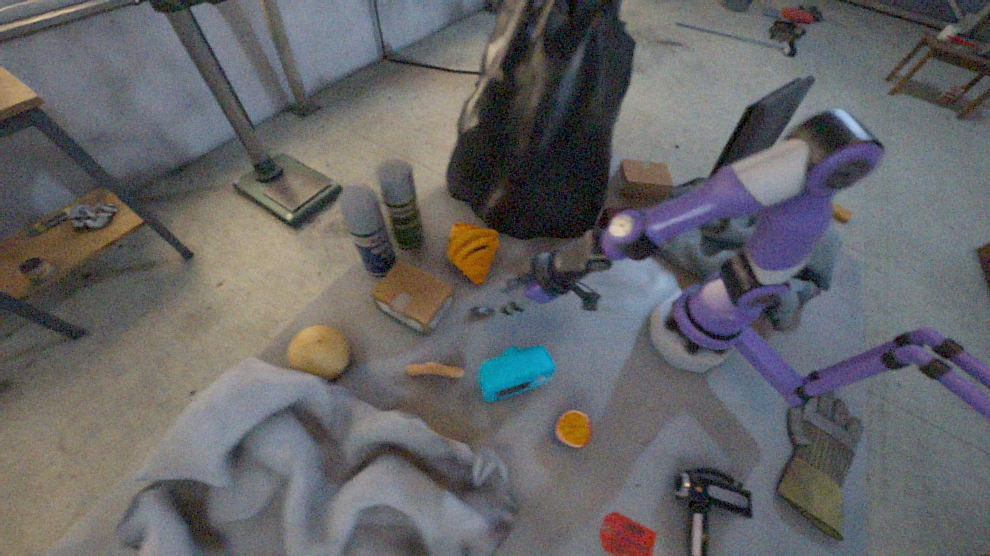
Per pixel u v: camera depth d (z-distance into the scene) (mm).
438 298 618
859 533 489
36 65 1284
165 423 1168
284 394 449
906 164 2466
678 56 3217
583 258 445
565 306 689
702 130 2483
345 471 478
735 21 3977
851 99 3025
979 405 321
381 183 590
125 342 1321
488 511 474
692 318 575
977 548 1092
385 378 585
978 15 4369
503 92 577
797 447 552
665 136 2396
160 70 1632
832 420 578
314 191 1777
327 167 1984
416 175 1988
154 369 1271
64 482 1040
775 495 515
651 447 548
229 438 409
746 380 622
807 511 486
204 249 1604
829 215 352
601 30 467
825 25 4240
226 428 412
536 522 481
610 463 531
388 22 2653
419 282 634
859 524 496
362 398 563
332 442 499
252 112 2119
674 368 628
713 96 2805
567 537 472
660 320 631
